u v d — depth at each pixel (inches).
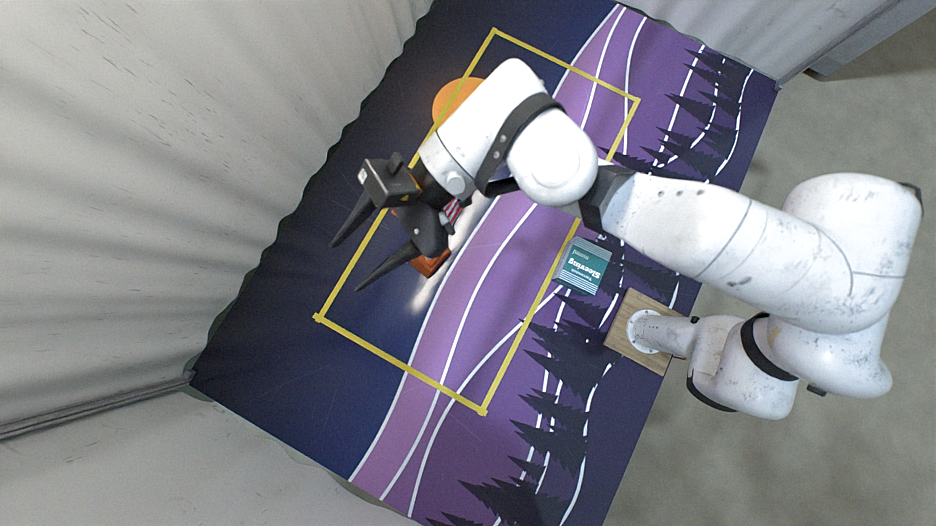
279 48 24.15
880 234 8.69
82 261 19.02
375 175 10.17
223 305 32.10
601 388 32.50
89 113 15.90
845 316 8.85
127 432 23.57
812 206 9.97
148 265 23.05
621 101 38.10
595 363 32.90
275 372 31.77
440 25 39.08
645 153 37.05
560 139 9.47
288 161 31.07
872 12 29.41
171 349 28.18
